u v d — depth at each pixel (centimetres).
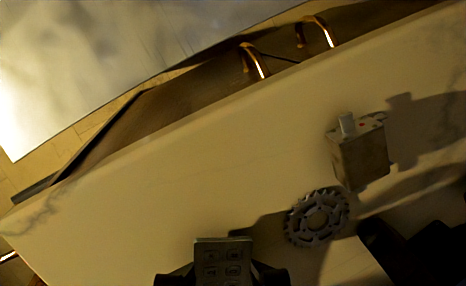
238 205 26.1
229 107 23.1
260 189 25.7
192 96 43.8
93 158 37.2
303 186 26.2
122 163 23.5
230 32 30.6
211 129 23.3
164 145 23.3
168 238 26.5
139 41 29.7
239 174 25.0
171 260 27.4
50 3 26.8
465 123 26.5
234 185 25.3
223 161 24.4
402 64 23.3
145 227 25.7
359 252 30.5
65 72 29.7
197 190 25.0
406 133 25.8
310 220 27.7
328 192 26.8
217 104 24.8
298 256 29.3
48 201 23.8
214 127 23.3
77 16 27.8
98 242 25.8
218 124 23.2
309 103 23.5
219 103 24.8
